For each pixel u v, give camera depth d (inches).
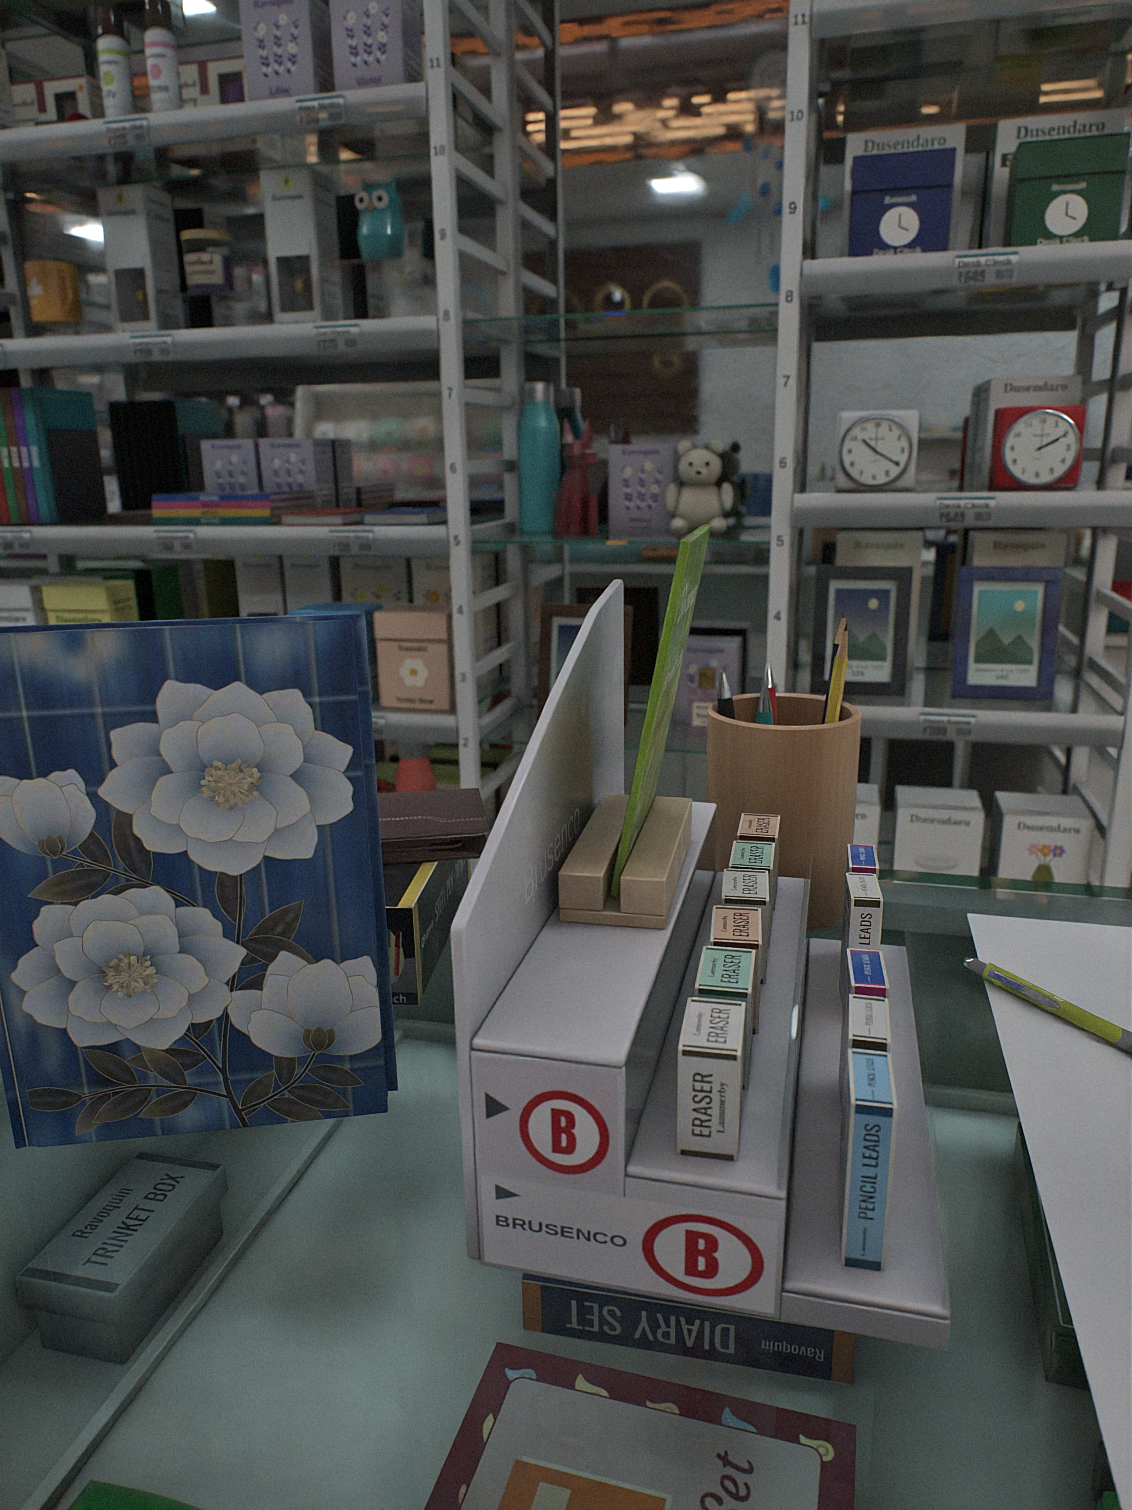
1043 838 56.60
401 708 64.10
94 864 16.08
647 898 16.51
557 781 17.33
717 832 24.71
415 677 63.25
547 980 15.08
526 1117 13.67
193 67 64.08
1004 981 21.26
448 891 24.48
